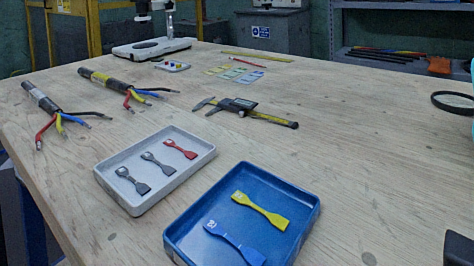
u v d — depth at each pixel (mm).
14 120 527
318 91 599
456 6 1496
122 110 549
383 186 320
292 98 570
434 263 232
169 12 1077
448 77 1548
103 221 289
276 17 2162
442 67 1584
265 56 895
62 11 1791
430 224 268
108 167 370
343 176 339
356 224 272
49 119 525
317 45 2418
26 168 384
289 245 250
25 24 2462
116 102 589
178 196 318
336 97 565
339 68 747
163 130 444
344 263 235
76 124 500
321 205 297
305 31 2360
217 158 384
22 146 437
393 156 372
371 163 360
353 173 343
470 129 428
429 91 574
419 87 597
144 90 621
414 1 1707
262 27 2259
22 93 667
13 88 706
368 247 248
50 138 457
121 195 304
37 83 736
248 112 506
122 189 329
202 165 365
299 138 424
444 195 303
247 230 267
